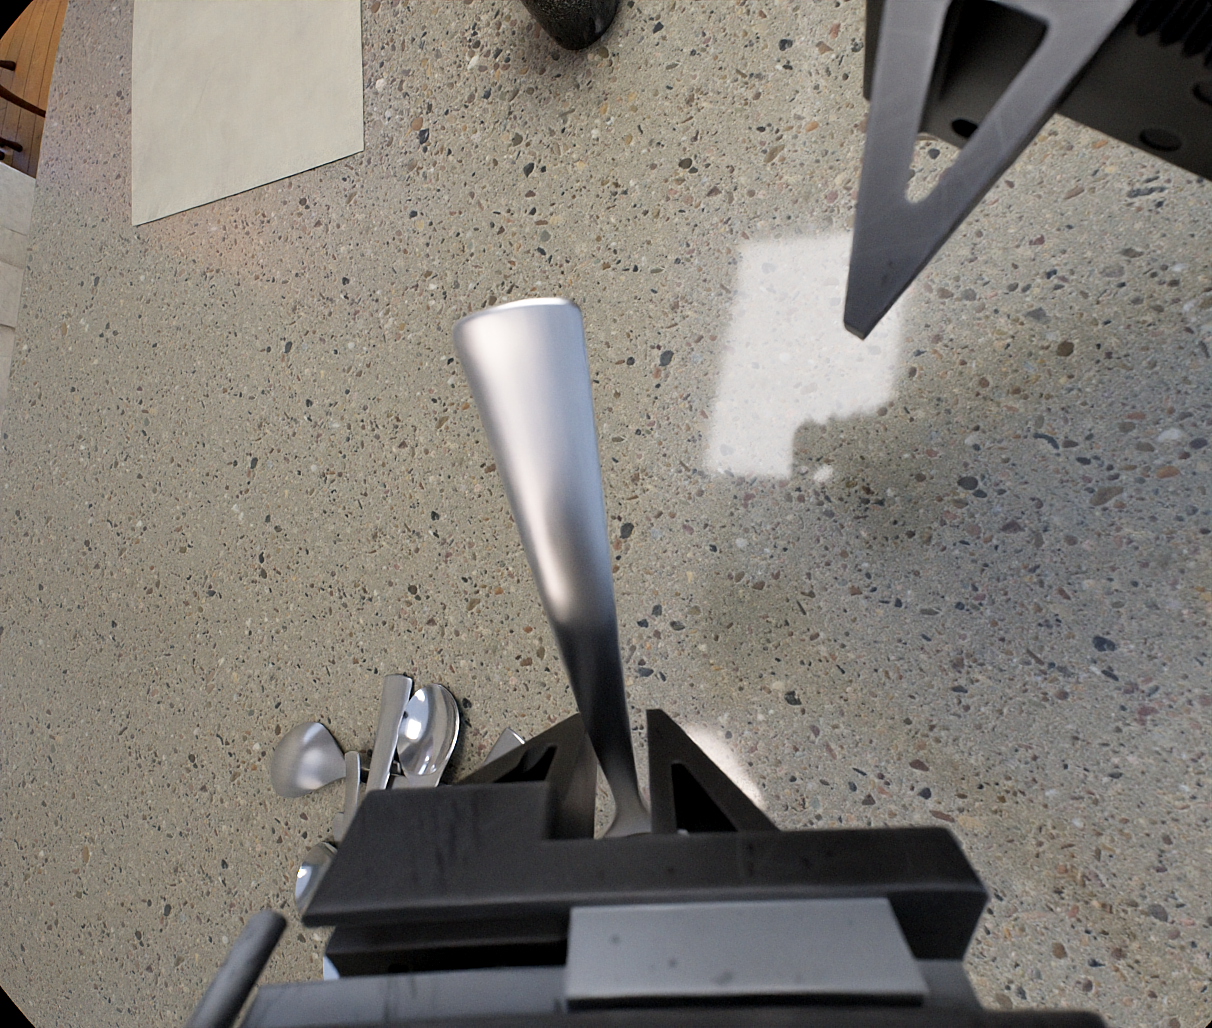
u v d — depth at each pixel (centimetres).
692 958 5.5
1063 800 20.1
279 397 36.4
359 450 33.6
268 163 37.8
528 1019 5.0
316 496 34.7
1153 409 19.9
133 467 41.6
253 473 36.9
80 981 39.9
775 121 25.4
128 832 39.1
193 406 39.5
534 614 28.5
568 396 8.4
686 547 25.8
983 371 21.8
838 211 24.1
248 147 38.6
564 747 9.9
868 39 7.9
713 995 5.3
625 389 27.3
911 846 6.1
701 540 25.5
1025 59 6.0
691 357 26.2
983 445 21.6
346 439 34.0
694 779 10.0
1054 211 21.3
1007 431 21.4
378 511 32.7
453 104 32.4
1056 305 21.1
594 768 11.7
